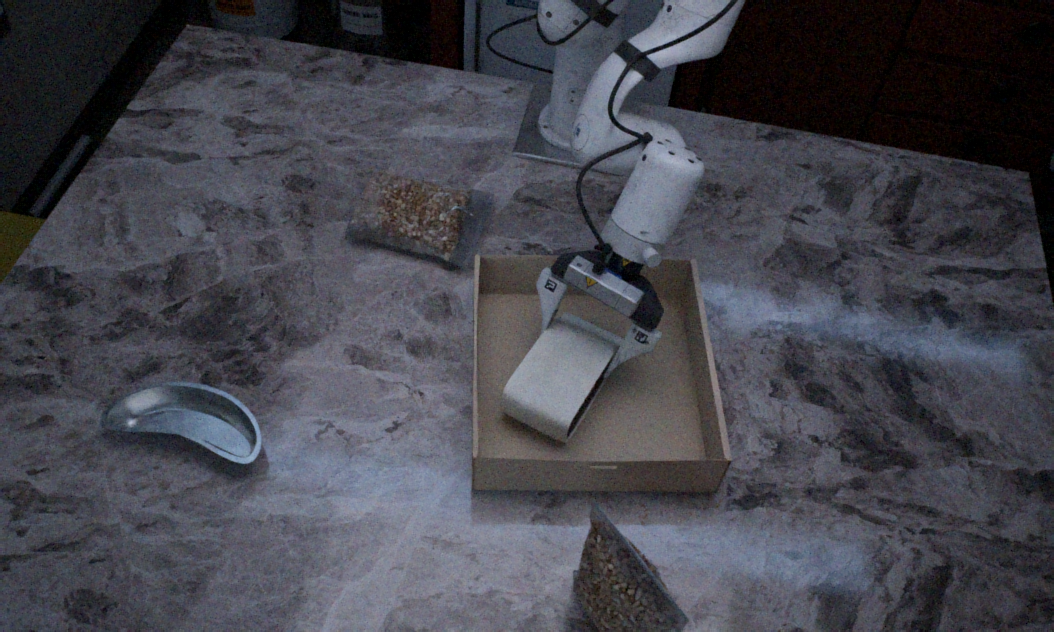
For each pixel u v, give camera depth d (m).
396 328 1.305
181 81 1.606
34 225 2.274
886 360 1.309
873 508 1.167
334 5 2.899
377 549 1.105
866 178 1.535
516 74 2.548
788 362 1.300
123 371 1.240
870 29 2.379
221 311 1.309
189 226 1.403
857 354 1.313
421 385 1.249
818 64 2.485
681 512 1.153
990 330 1.351
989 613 1.089
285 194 1.452
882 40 2.396
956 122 2.557
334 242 1.397
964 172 1.556
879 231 1.463
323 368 1.258
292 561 1.091
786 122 2.646
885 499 1.176
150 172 1.469
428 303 1.334
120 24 2.877
